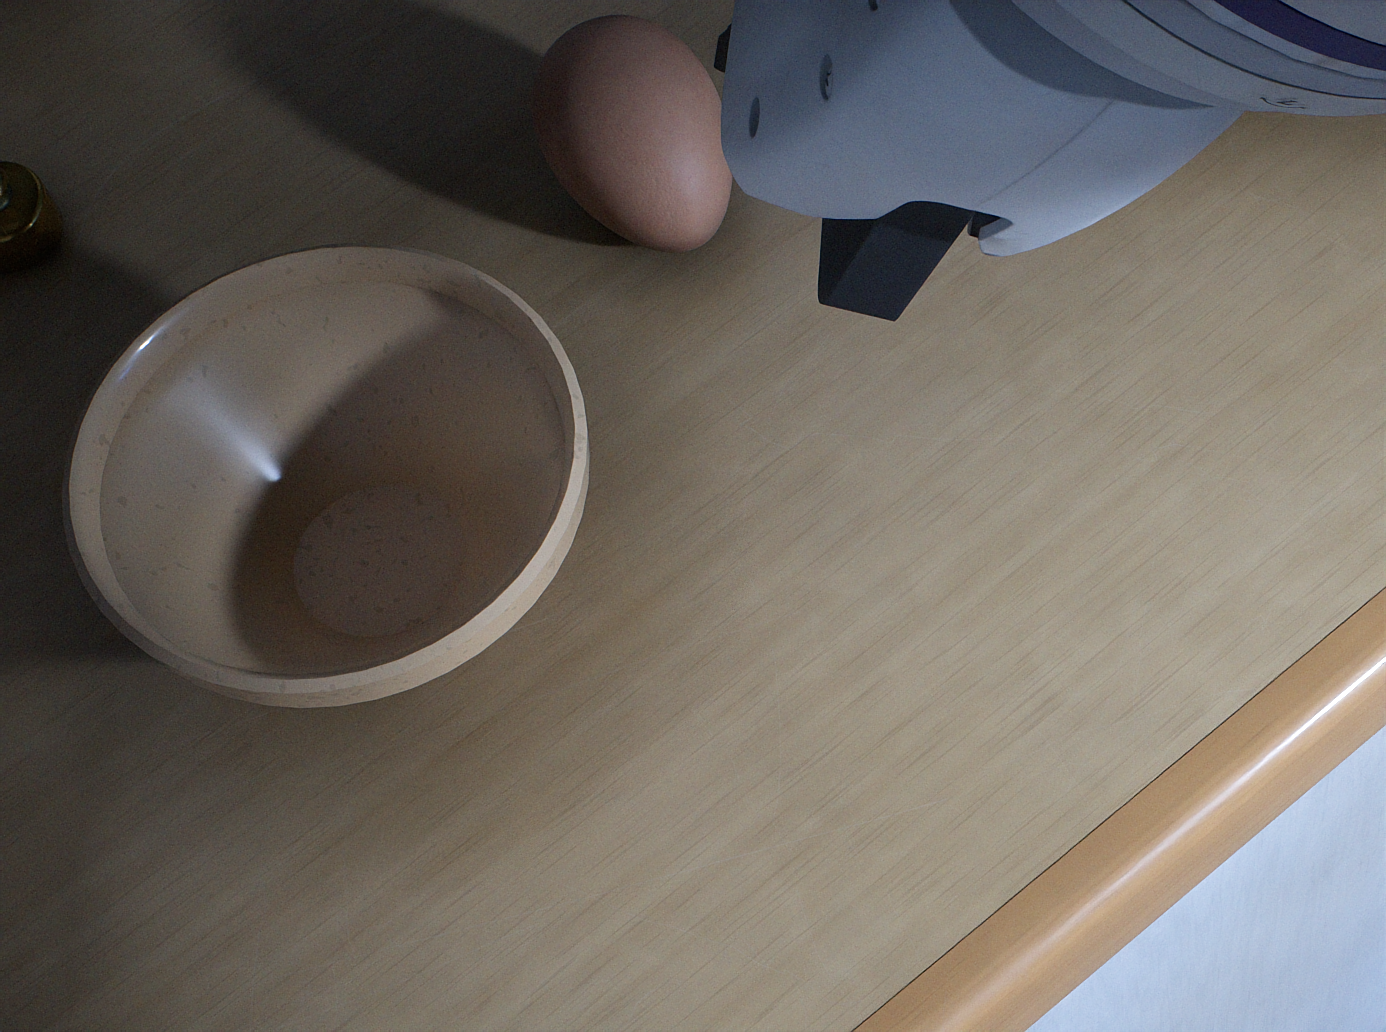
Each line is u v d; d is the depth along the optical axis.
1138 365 0.605
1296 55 0.254
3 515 0.599
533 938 0.555
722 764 0.569
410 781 0.570
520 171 0.631
